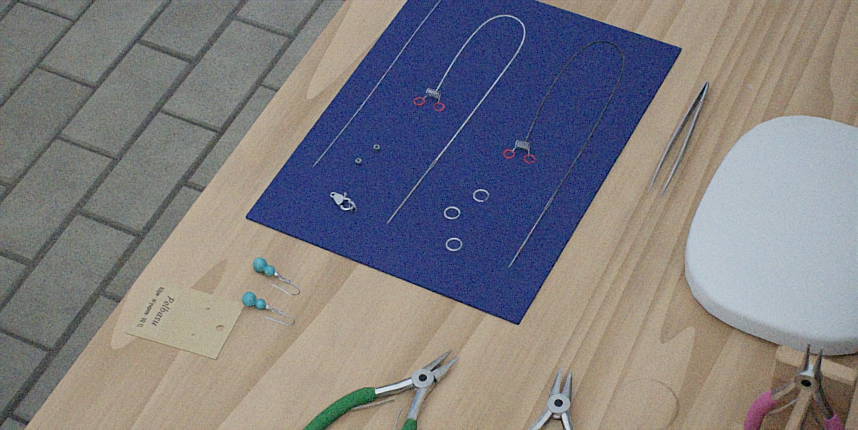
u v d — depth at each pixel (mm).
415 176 1328
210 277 1274
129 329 1244
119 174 2363
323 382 1213
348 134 1357
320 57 1416
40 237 2296
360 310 1252
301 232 1295
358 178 1328
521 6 1444
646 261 1274
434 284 1261
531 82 1388
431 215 1303
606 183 1323
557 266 1273
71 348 2181
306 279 1271
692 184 1321
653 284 1261
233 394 1208
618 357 1221
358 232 1294
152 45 2526
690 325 1237
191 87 2466
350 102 1379
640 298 1253
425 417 1192
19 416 2123
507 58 1406
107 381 1217
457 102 1376
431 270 1270
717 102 1374
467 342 1232
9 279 2252
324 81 1399
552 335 1234
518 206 1307
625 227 1295
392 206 1309
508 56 1408
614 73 1393
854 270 1229
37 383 2149
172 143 2397
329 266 1278
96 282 2246
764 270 1231
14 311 2219
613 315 1244
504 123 1361
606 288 1259
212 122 2422
